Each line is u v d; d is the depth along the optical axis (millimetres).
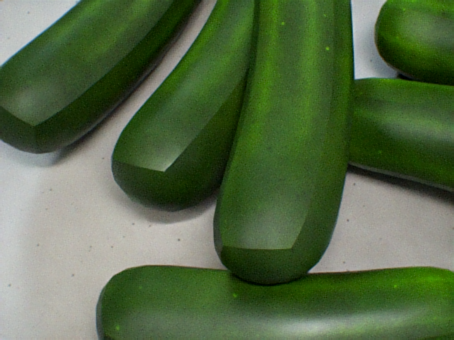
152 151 436
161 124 442
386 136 446
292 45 429
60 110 458
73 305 472
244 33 468
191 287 421
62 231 487
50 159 503
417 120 440
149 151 437
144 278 428
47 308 473
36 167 502
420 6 466
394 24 469
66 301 473
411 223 468
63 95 459
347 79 432
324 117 417
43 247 485
